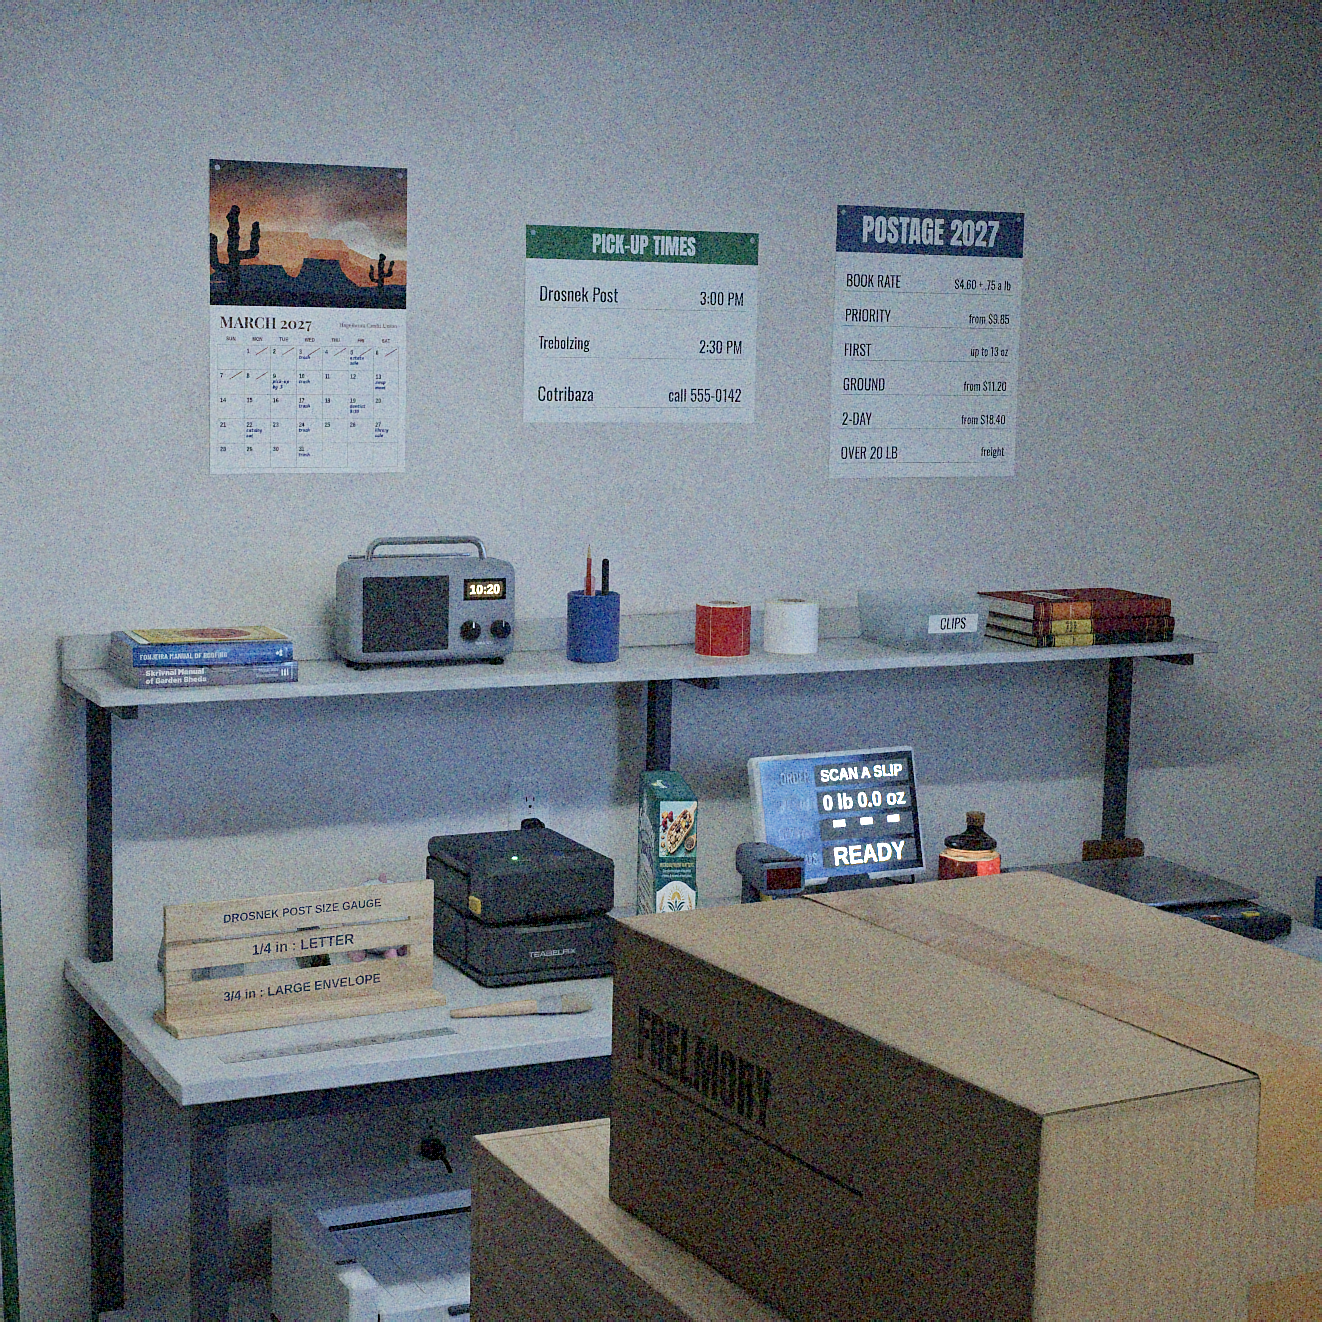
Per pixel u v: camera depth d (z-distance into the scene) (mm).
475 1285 1413
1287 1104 1054
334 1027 3287
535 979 3510
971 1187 1032
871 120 4021
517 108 3756
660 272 3891
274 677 3466
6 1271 3477
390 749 3801
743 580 4029
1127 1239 1019
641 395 3904
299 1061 3136
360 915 3370
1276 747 4554
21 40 3430
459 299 3755
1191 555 4413
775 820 3862
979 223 4131
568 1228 1288
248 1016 3279
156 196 3538
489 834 3689
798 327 4012
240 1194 3789
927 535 4169
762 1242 1178
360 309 3687
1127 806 4424
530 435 3834
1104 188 4233
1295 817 4595
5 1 3414
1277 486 4477
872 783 3954
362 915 3371
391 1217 3585
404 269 3709
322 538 3711
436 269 3733
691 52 3868
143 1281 3739
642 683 3974
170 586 3620
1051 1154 993
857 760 3946
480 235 3757
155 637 3439
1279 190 4393
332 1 3612
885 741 4186
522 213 3782
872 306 4063
